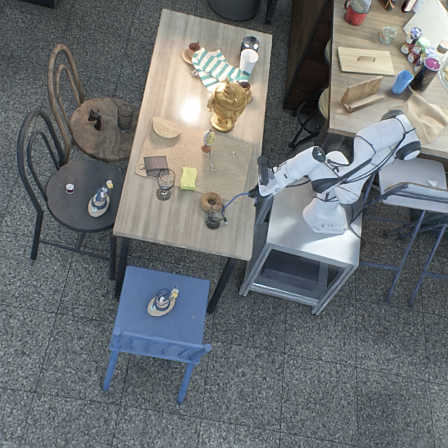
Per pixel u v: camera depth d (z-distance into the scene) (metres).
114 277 3.431
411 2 3.428
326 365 3.446
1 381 3.083
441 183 3.263
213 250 2.796
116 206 3.157
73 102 3.997
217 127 3.131
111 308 3.366
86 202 3.137
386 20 3.426
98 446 3.020
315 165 2.458
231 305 3.511
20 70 4.037
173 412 3.162
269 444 3.178
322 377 3.407
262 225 3.636
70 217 3.076
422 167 3.293
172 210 2.856
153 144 3.016
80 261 3.467
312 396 3.344
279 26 4.717
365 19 3.399
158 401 3.174
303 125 4.024
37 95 3.968
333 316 3.602
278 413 3.263
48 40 4.205
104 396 3.136
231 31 3.504
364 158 2.544
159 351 2.826
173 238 2.785
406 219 4.052
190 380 3.257
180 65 3.305
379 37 3.350
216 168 3.019
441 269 3.910
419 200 3.180
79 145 3.295
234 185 2.990
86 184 3.188
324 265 3.583
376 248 3.895
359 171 2.785
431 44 3.280
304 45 4.032
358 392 3.406
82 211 3.106
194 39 3.418
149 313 2.901
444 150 3.038
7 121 3.828
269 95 4.358
